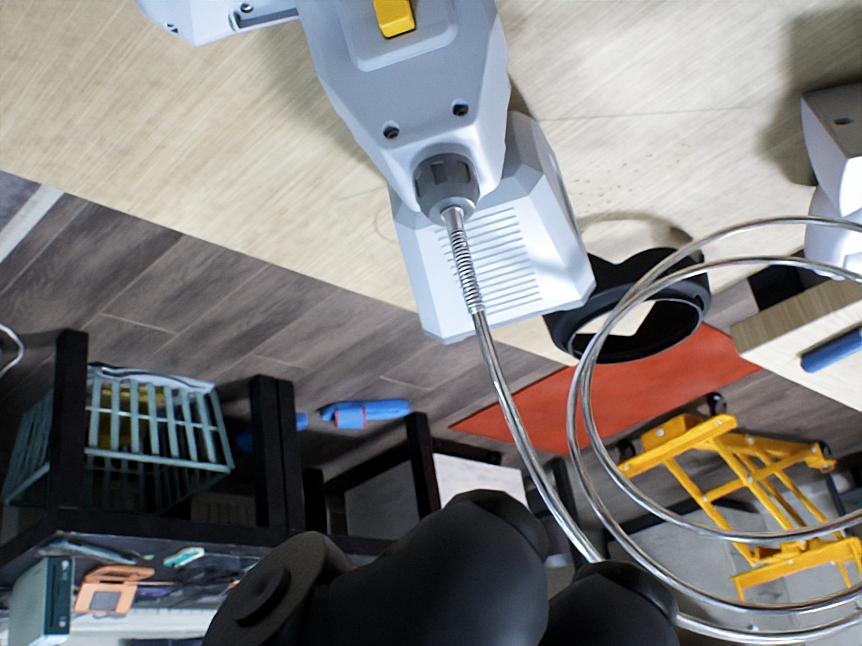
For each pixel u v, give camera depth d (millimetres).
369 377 2386
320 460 2876
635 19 377
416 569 54
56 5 326
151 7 288
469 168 267
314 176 435
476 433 2854
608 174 472
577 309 524
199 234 462
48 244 1661
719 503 4095
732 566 3796
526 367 2489
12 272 1720
